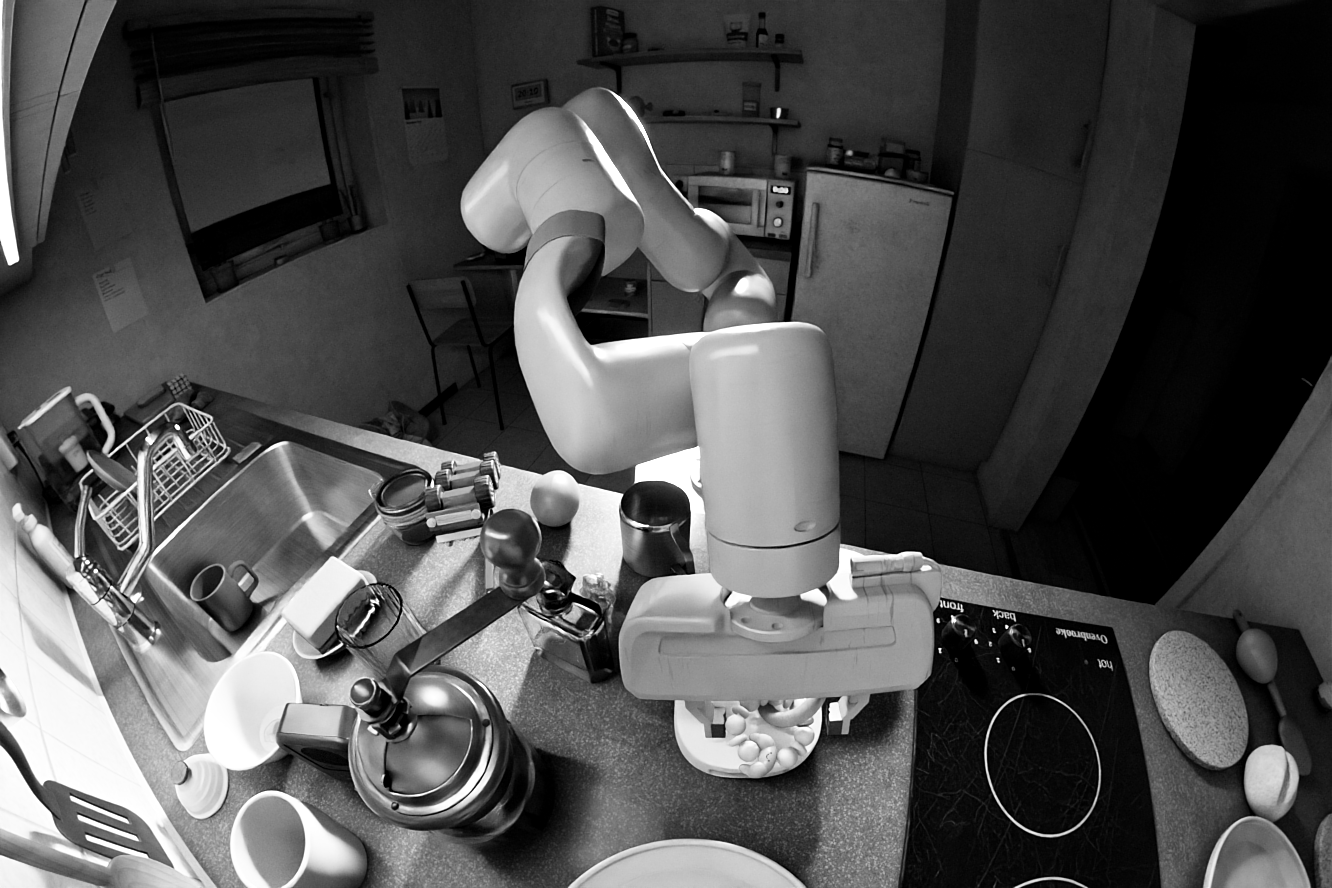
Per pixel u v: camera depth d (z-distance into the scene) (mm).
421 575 474
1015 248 1276
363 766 178
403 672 173
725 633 252
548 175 290
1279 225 783
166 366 1017
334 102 1428
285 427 728
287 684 320
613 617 437
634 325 2467
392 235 1884
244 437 725
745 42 1495
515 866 255
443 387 2543
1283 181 661
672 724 351
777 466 202
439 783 178
